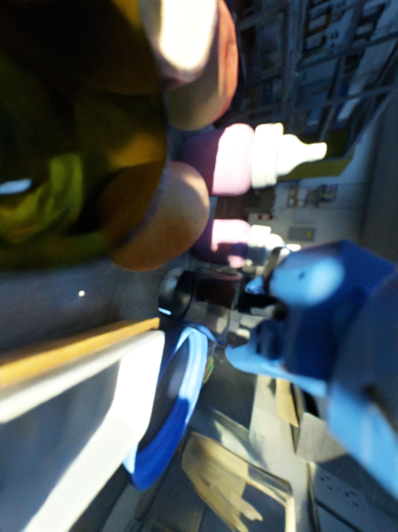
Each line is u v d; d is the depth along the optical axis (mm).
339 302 66
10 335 90
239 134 169
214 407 429
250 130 177
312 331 62
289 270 82
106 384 122
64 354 83
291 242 4461
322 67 3478
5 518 75
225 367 577
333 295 66
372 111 1775
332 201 3985
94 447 110
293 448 386
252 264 241
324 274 67
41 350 82
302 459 362
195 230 151
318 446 347
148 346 138
